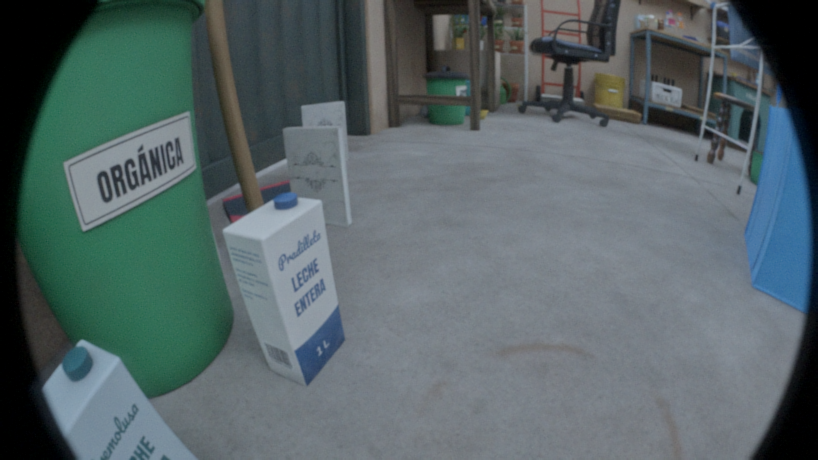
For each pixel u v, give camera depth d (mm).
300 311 355
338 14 1318
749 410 257
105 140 218
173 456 187
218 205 920
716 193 965
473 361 417
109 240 250
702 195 935
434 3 1668
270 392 373
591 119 2266
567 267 590
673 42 2120
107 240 248
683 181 1059
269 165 1120
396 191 933
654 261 590
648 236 681
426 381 393
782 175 395
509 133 1616
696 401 303
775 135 449
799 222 358
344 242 695
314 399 368
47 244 201
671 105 2226
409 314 501
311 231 353
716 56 1874
